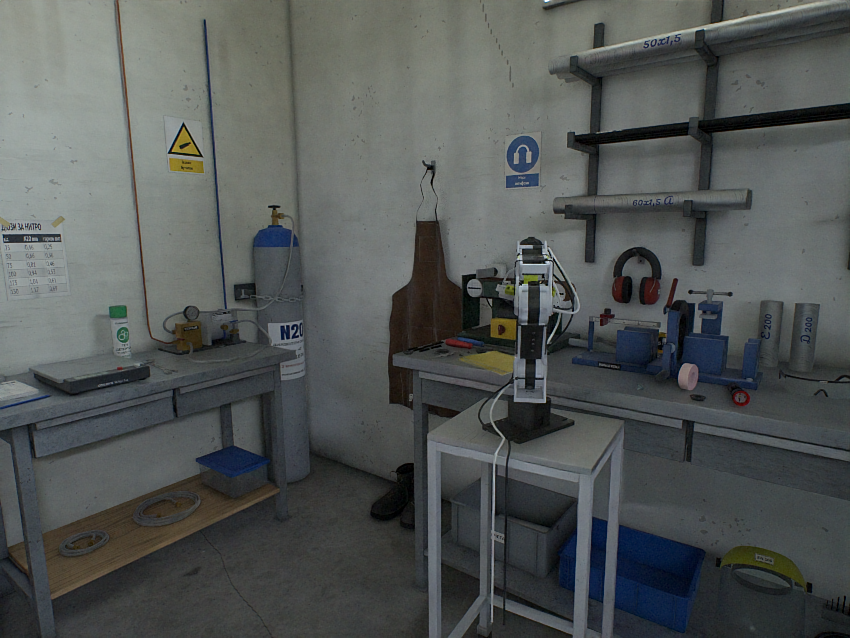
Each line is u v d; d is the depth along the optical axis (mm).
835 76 1572
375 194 2694
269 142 2861
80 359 2064
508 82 2186
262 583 2062
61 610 1923
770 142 1687
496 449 1227
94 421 1810
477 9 2223
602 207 1823
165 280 2484
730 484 1892
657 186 1902
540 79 2104
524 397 1317
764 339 1668
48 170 2080
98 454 2322
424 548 1996
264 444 3019
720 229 1803
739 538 1899
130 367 1934
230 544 2322
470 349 1950
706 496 1946
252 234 2830
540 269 1146
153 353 2384
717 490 1921
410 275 2630
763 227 1729
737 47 1645
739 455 1300
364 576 2098
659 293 1900
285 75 2902
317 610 1912
